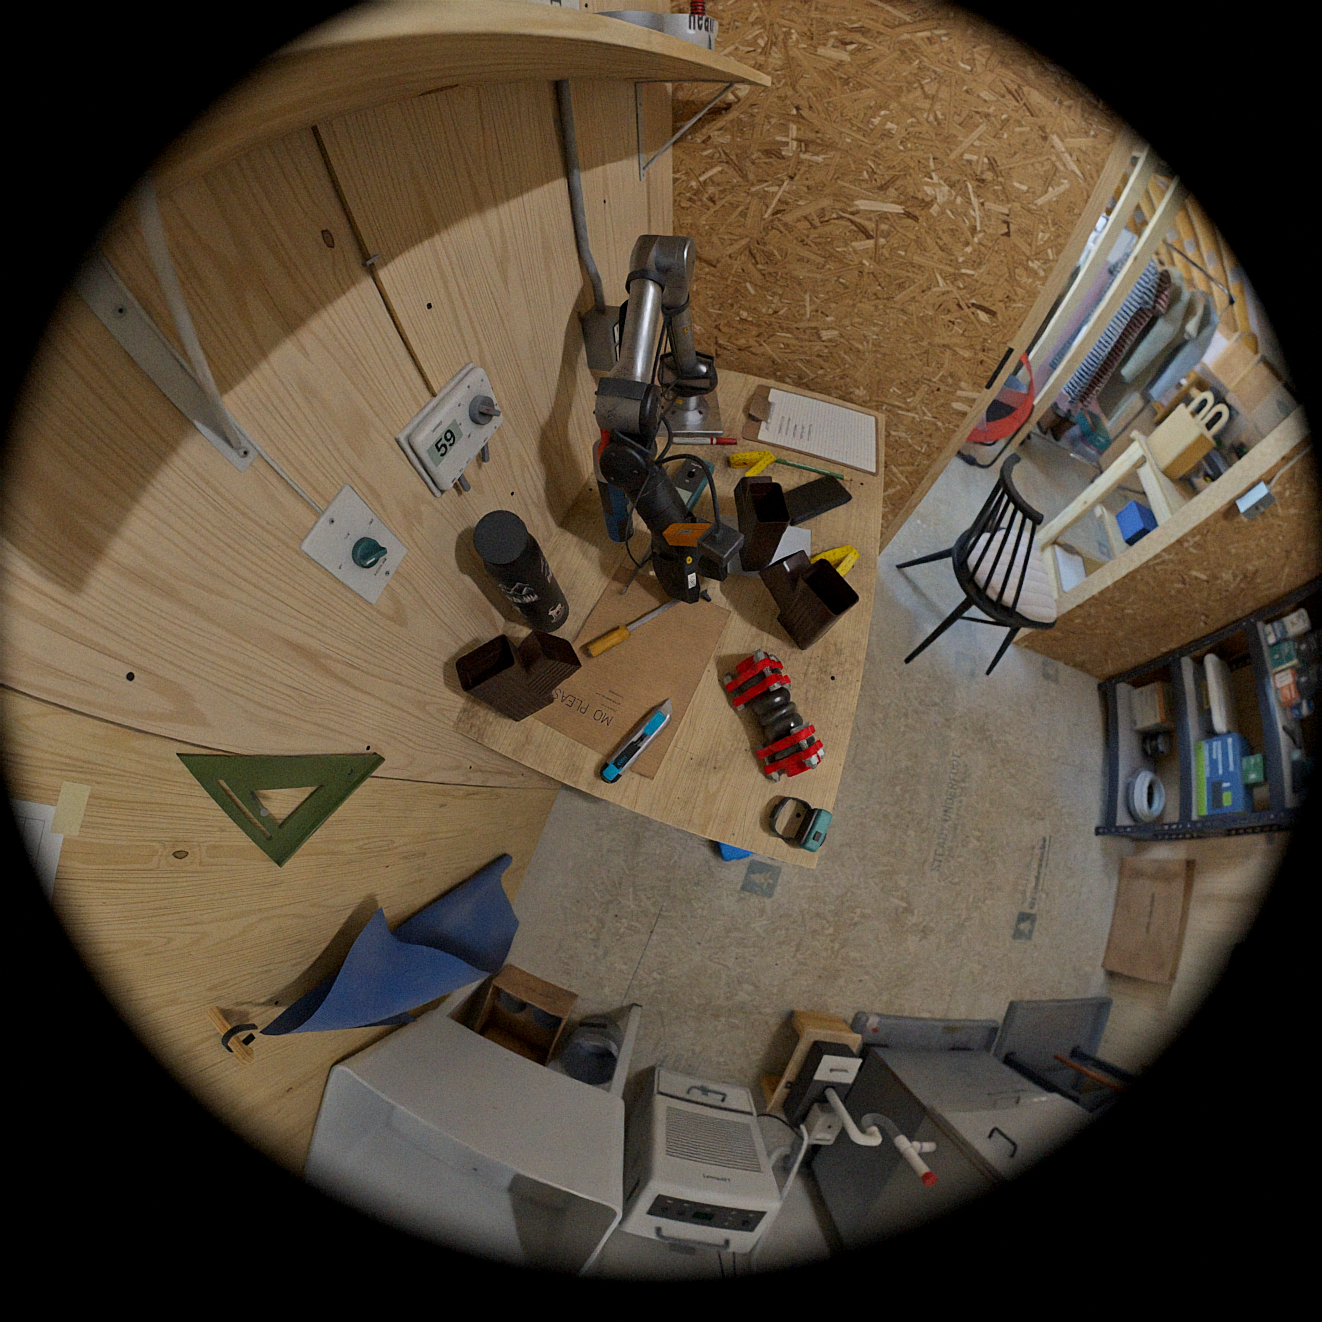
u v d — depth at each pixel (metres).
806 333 0.843
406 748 0.497
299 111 0.076
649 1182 0.416
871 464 0.813
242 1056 0.151
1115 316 1.147
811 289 0.740
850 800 1.303
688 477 0.762
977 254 0.509
